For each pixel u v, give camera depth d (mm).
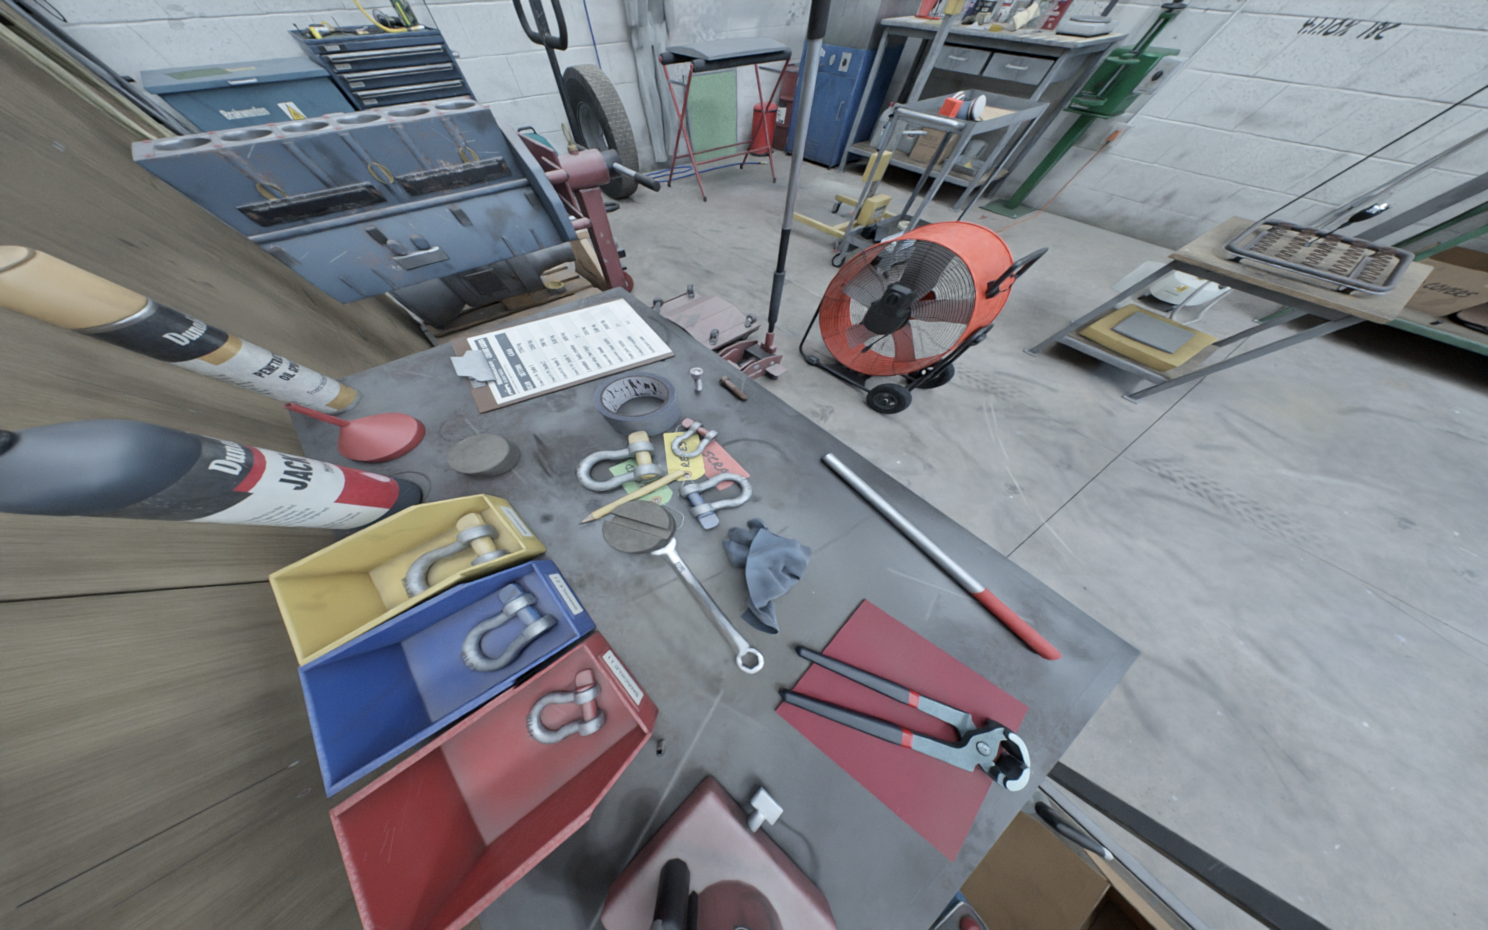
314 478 253
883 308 1116
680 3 2136
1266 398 1510
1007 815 224
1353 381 1568
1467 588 1075
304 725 219
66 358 276
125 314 253
